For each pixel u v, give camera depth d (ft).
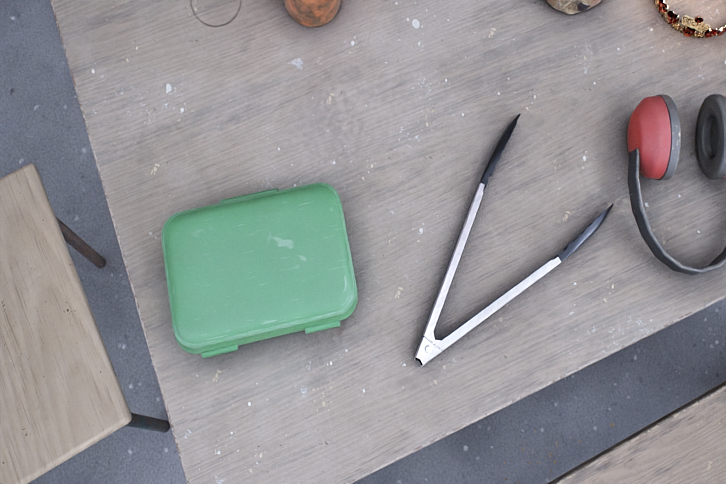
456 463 5.195
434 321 2.864
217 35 3.126
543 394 5.345
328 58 3.141
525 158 3.107
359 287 2.937
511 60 3.201
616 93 3.203
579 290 3.000
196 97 3.060
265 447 2.779
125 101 3.034
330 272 2.692
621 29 3.273
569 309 2.980
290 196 2.744
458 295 2.959
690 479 3.801
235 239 2.693
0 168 5.414
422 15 3.217
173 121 3.030
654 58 3.253
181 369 2.819
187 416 2.783
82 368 3.716
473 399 2.874
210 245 2.681
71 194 5.410
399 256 2.976
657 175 2.994
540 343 2.941
